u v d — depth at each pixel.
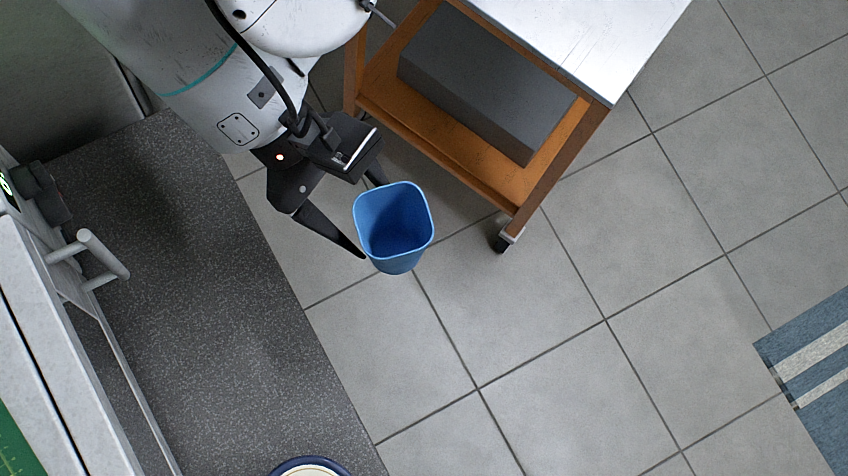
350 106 1.882
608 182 2.067
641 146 2.093
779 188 2.104
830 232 2.094
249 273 1.028
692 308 2.024
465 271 1.991
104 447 0.726
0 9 0.798
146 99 1.106
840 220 2.102
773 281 2.055
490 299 1.984
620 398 1.966
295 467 0.885
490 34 1.764
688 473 1.946
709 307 2.028
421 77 1.763
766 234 2.077
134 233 1.025
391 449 1.897
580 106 1.860
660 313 2.014
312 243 1.971
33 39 0.861
